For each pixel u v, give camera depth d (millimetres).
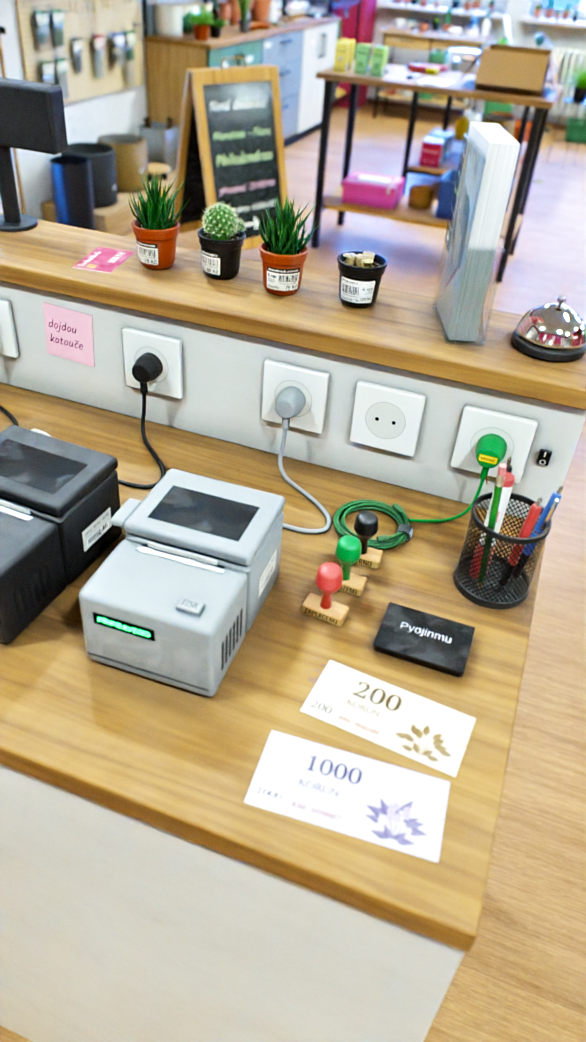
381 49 3840
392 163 6274
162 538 719
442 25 7717
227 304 944
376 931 610
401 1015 678
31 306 1039
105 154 4173
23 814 725
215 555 710
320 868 581
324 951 662
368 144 6779
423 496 976
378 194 4351
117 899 758
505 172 781
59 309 1024
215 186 3791
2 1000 1111
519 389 848
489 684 736
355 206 4382
